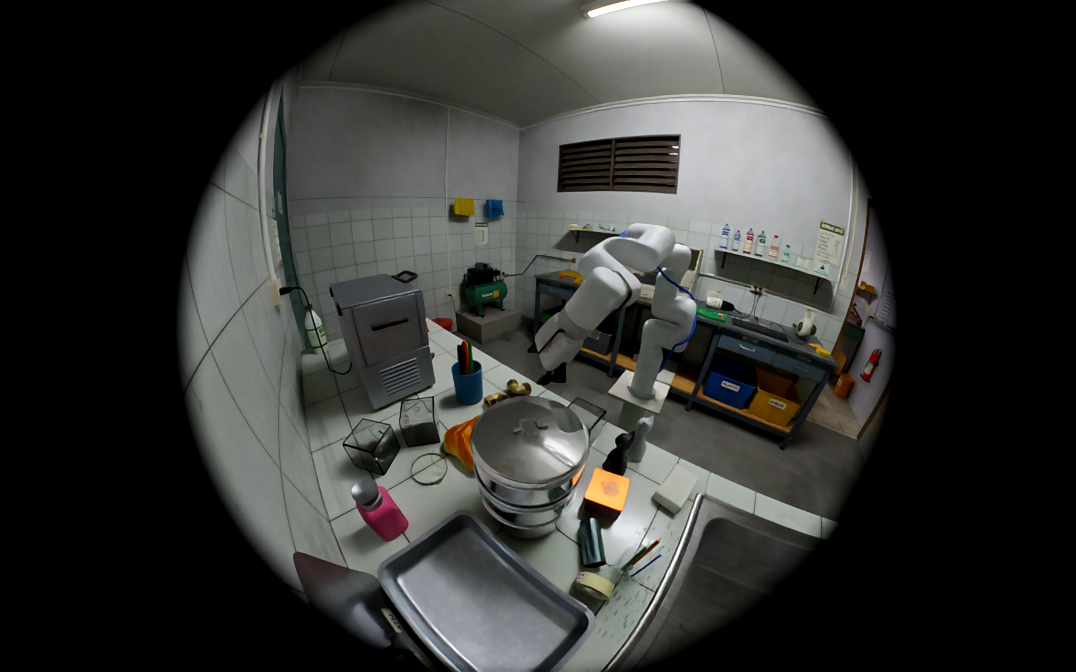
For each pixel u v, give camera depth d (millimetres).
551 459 269
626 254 540
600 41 980
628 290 405
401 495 363
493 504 290
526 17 796
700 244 1824
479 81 1560
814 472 967
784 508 289
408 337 570
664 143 1747
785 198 1223
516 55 1206
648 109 1671
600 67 1292
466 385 589
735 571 291
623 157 2062
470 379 585
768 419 1338
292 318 770
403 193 1984
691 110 1441
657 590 223
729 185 1499
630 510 363
